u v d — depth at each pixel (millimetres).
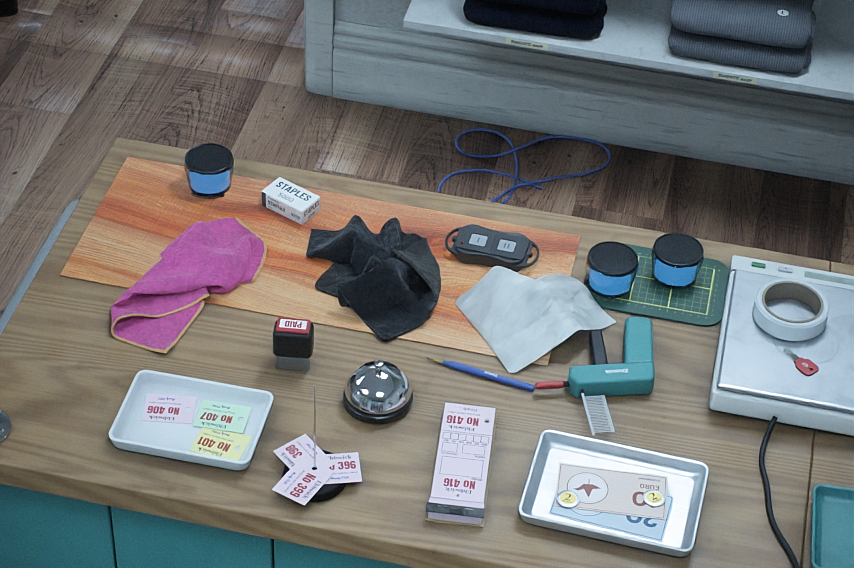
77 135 4086
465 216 2485
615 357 2296
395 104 4209
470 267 2407
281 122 4155
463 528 2077
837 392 2195
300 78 4285
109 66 4287
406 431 2185
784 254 2458
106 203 2472
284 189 2470
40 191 3935
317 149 4087
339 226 2458
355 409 2190
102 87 4224
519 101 4129
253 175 2533
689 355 2304
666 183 4052
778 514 2113
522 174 4053
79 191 3941
